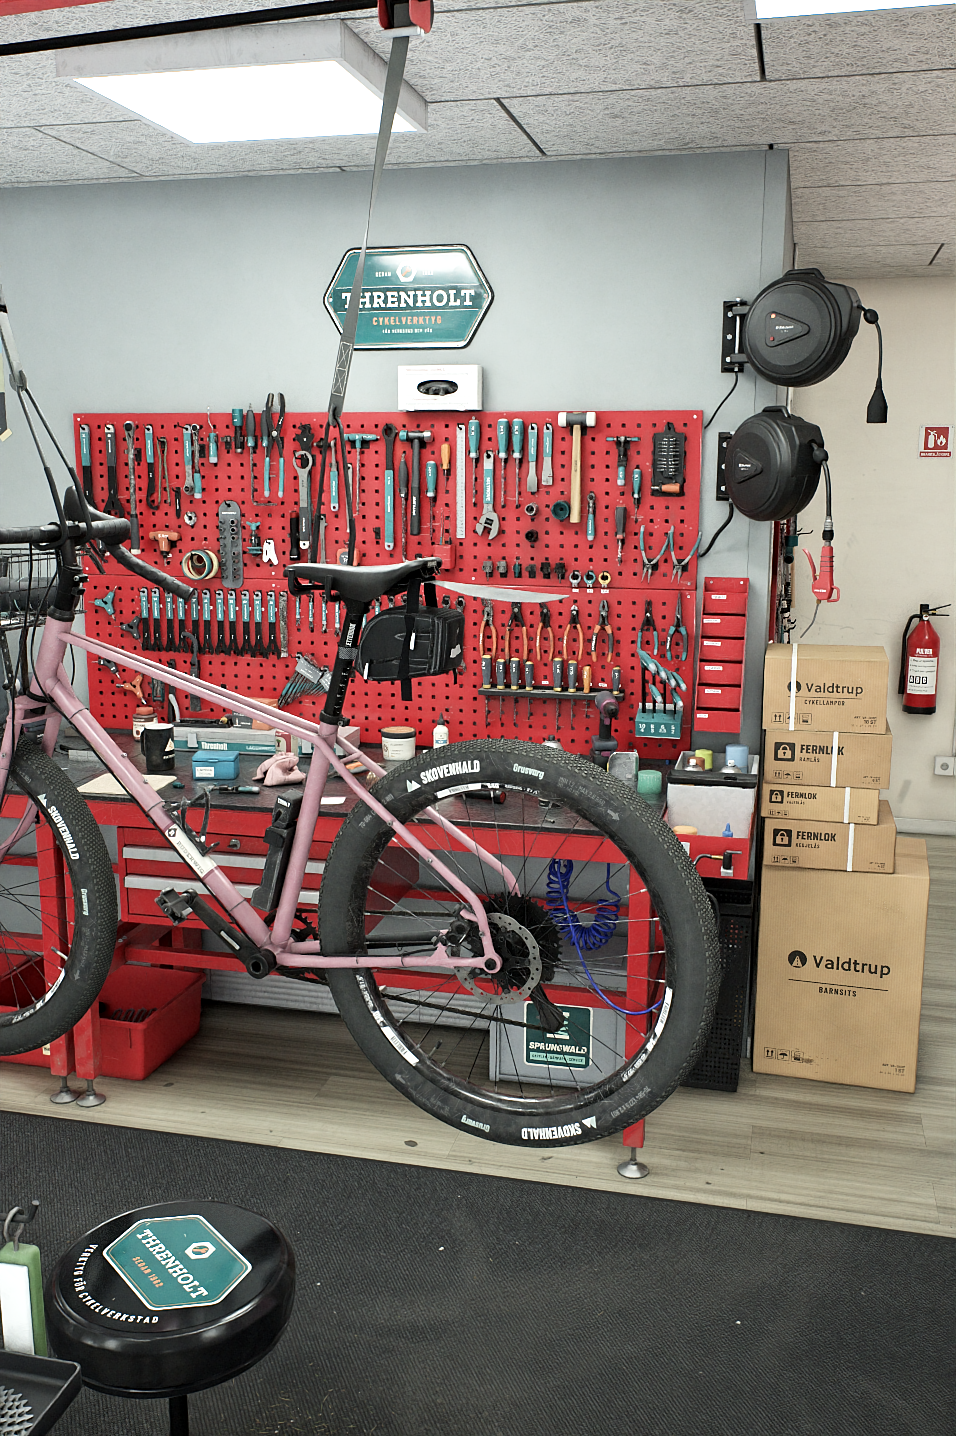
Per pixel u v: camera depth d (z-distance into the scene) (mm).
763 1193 3262
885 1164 3399
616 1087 2168
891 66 2766
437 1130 3561
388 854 3640
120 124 3265
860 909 3719
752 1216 3151
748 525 3699
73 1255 1953
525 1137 2235
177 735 3997
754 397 3631
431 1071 2301
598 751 3762
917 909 3672
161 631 4176
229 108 2855
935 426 6047
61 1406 1362
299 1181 3296
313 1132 3549
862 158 3609
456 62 2743
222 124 2992
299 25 2490
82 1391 2557
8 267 4085
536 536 3813
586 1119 2187
